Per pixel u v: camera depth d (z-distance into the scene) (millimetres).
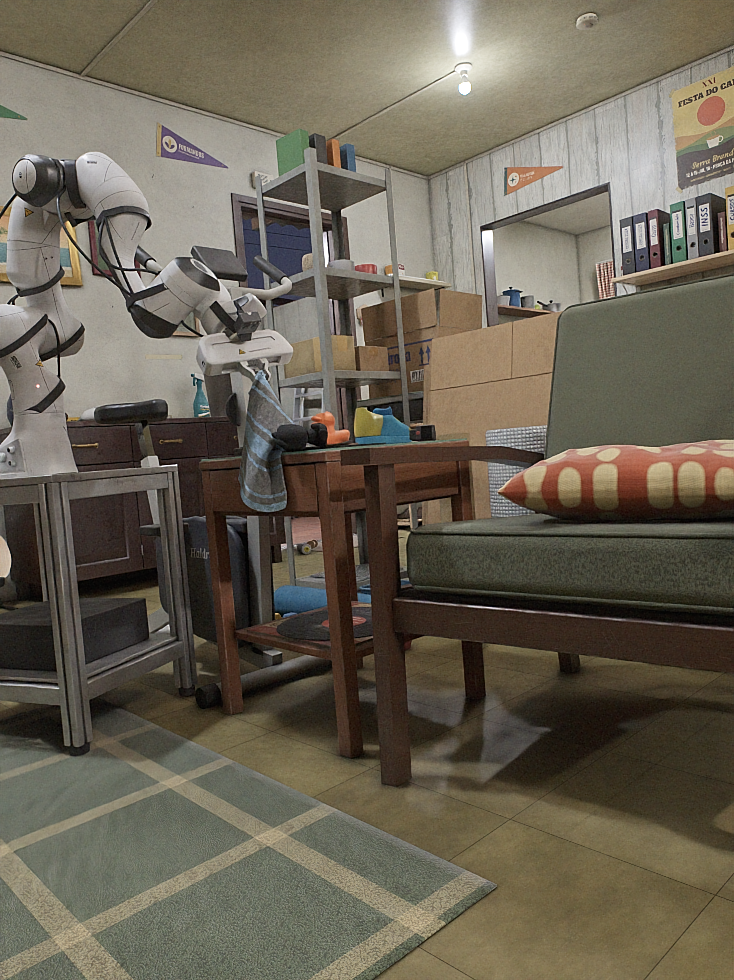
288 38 3592
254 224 5909
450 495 1640
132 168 3956
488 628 1133
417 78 4085
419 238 5523
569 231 6913
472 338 2597
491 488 2144
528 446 2050
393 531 1263
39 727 1682
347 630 1378
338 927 889
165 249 4081
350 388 3076
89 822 1206
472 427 2575
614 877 950
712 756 1271
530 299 6227
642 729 1408
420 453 1302
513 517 1399
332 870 1011
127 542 3396
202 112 4248
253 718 1639
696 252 3959
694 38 3898
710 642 924
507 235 6293
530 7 3496
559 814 1118
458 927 877
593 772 1247
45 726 1686
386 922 891
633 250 4206
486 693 1679
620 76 4252
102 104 3848
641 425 1463
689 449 1028
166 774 1370
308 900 947
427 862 1012
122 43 3521
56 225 1658
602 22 3675
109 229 1501
